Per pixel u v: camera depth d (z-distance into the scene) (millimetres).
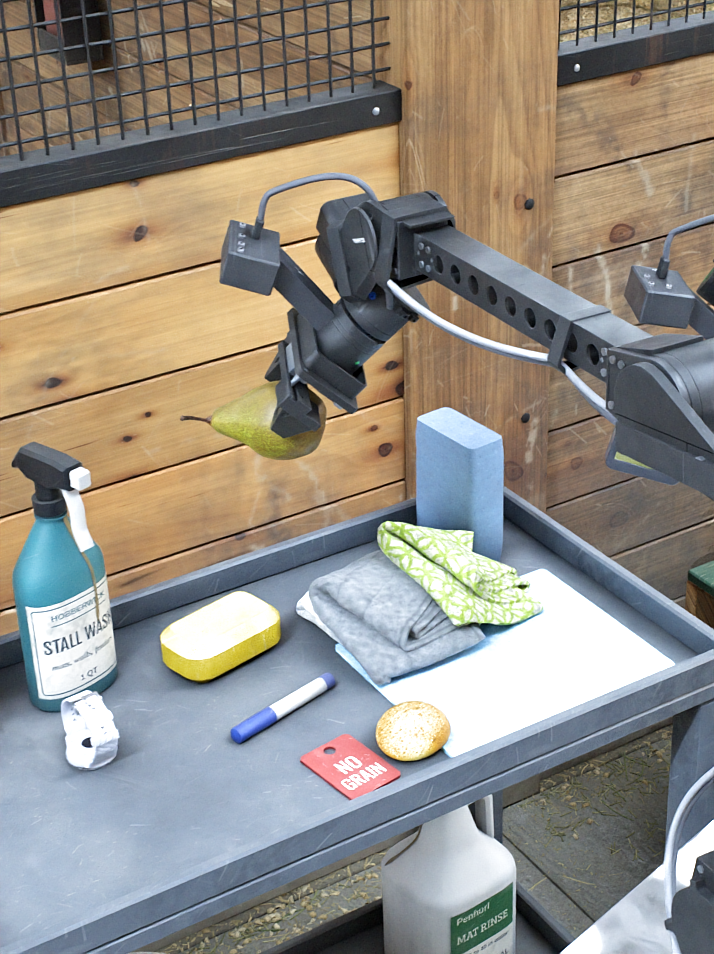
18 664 1881
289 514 2400
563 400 2590
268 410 1566
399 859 2221
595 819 2840
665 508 2812
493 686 1811
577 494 2689
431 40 2183
